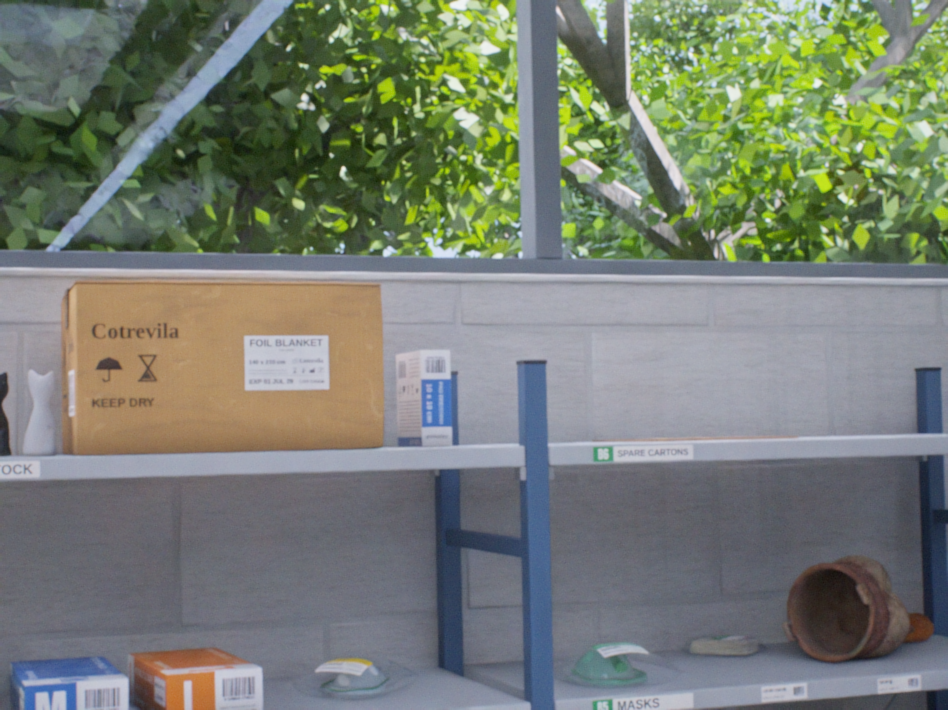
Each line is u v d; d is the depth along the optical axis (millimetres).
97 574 2494
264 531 2580
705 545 2826
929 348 2991
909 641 2757
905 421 2967
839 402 2925
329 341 2222
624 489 2782
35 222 6502
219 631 2551
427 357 2354
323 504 2613
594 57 8029
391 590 2641
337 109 7394
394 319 2666
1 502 2454
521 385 2284
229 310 2184
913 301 2985
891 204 8426
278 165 8145
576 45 8051
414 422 2378
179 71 7529
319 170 8807
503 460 2257
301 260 2722
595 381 2775
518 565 2713
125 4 7962
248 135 7570
